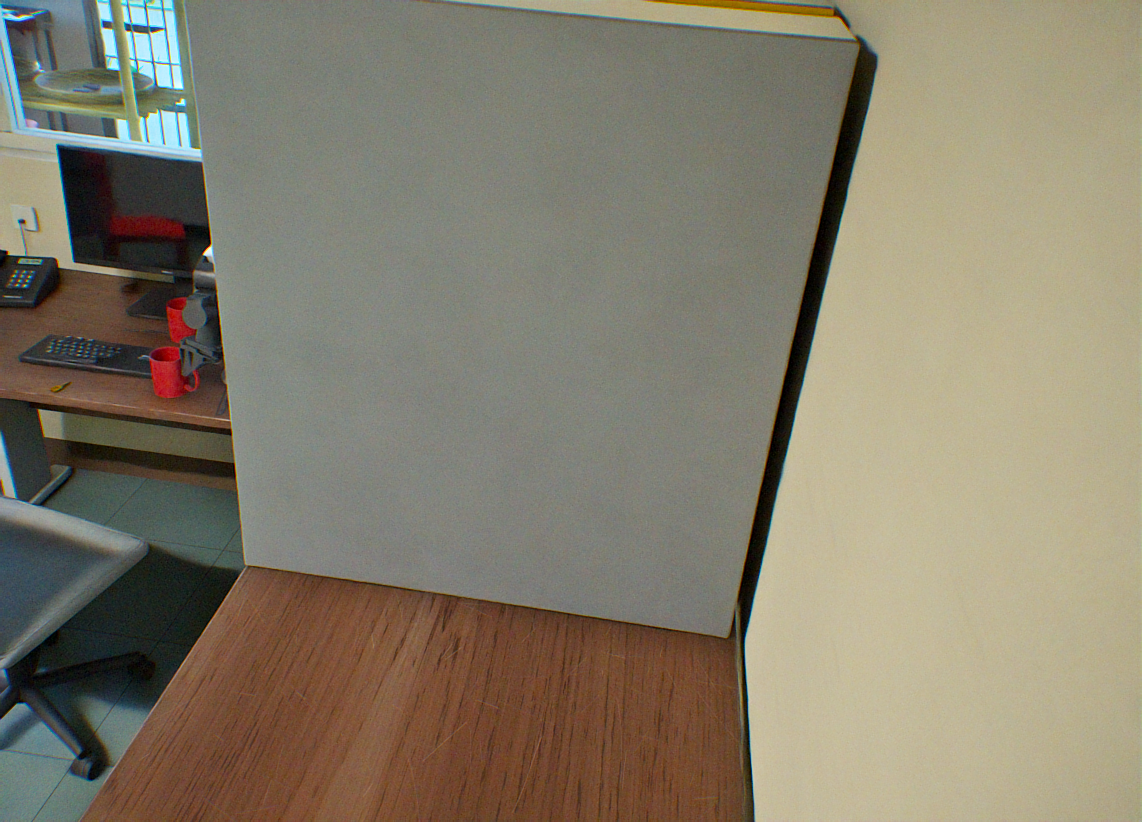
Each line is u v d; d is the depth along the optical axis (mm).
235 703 488
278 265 478
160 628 2731
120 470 3332
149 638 2696
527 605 560
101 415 3026
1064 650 175
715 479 502
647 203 438
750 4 481
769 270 445
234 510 3212
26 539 2302
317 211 462
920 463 272
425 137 438
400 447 520
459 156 439
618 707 503
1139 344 164
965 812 211
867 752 288
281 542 563
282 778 452
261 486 546
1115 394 169
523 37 411
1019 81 237
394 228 461
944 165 288
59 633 2692
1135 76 179
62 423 3270
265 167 455
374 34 420
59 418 3261
